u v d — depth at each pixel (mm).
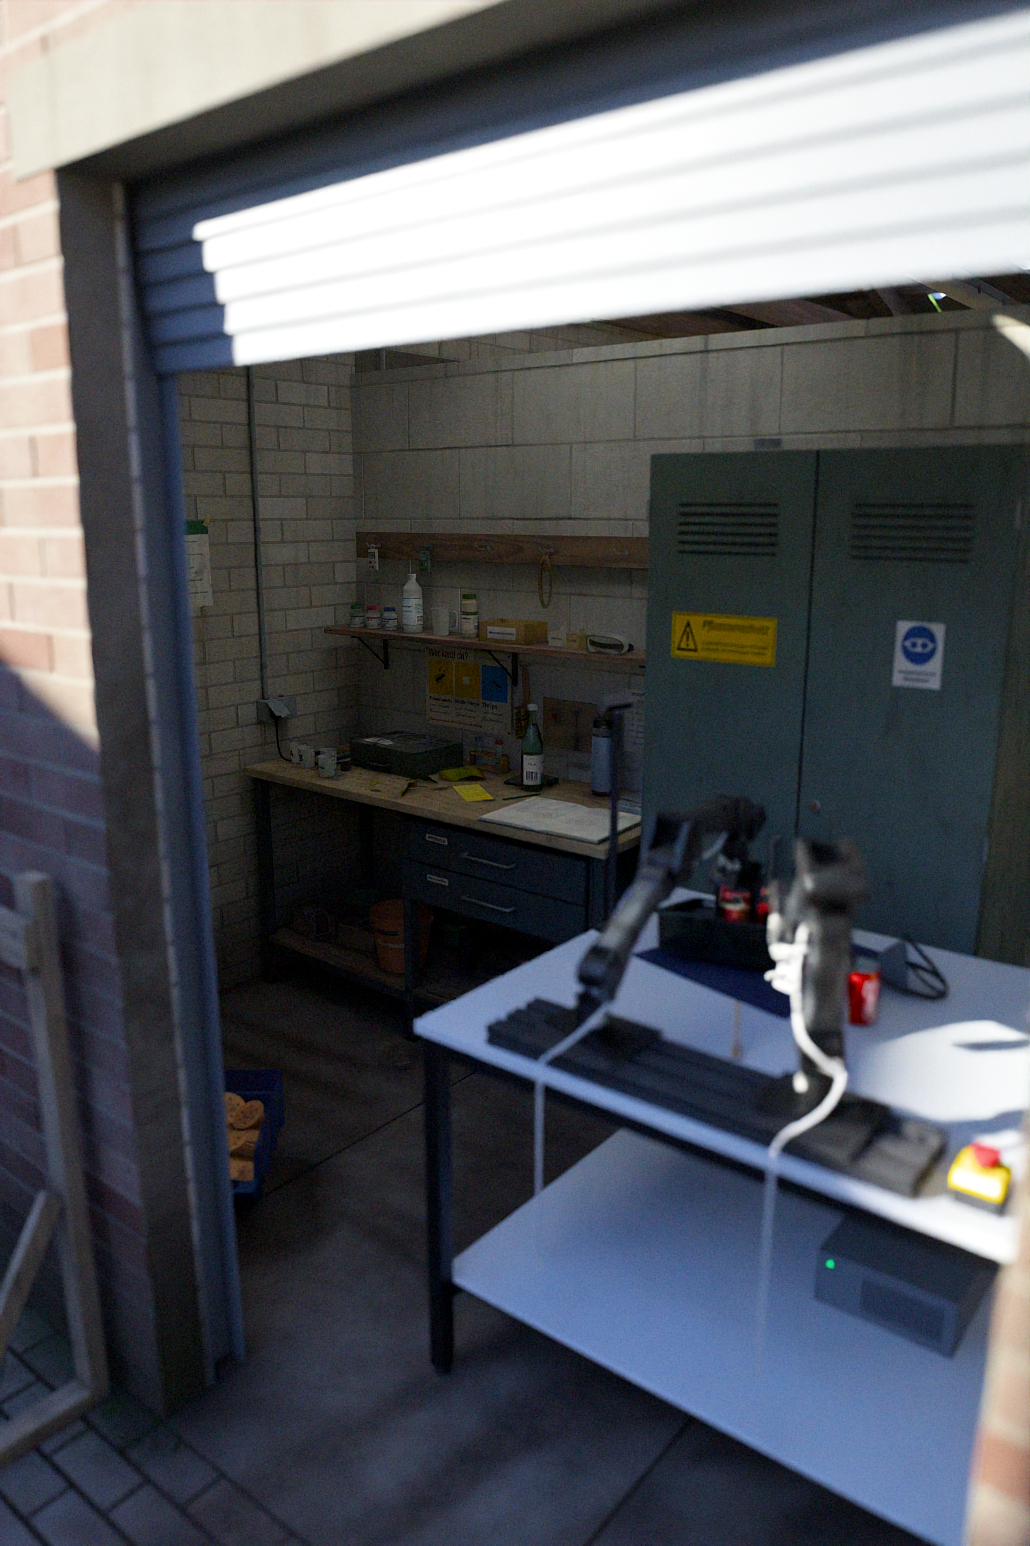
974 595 2416
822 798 2731
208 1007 2146
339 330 1583
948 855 2557
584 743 3772
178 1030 2066
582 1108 1901
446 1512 1967
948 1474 1774
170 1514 1957
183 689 2007
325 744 4393
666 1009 2167
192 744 2020
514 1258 2318
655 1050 1931
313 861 4432
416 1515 1960
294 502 4099
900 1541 1901
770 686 2766
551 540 3699
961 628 2447
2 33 1672
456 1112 3320
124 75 1492
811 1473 1784
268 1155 2992
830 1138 1633
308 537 4173
